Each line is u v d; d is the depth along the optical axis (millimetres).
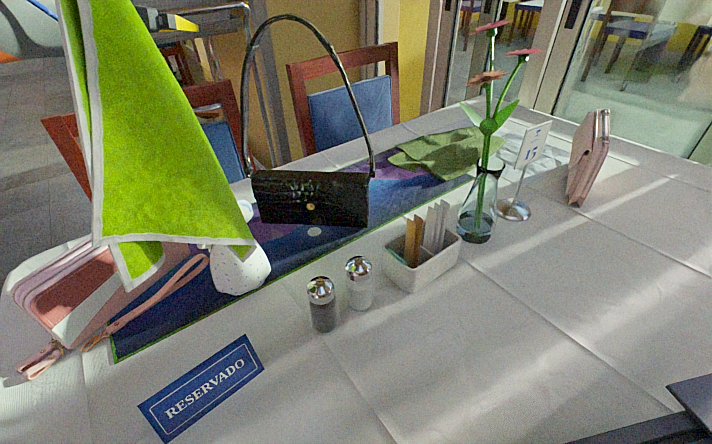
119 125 229
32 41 363
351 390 397
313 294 402
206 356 435
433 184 718
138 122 238
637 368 407
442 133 898
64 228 1840
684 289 493
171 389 358
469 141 808
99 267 444
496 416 371
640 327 448
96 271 442
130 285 257
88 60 209
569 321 458
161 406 354
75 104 203
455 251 511
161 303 501
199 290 517
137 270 263
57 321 418
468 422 367
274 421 374
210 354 437
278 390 399
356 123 1187
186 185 272
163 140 253
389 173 757
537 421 366
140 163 246
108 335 457
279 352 434
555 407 376
